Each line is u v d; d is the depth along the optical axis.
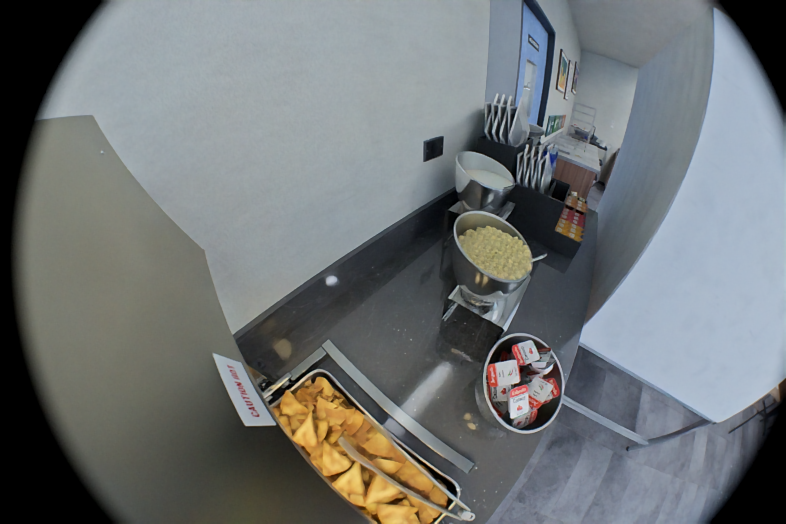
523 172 0.708
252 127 0.267
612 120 2.872
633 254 0.454
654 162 0.414
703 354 0.277
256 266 0.384
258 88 0.239
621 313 0.506
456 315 0.547
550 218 0.676
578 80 2.901
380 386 0.419
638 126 0.617
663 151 0.353
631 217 0.554
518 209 0.747
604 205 1.060
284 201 0.378
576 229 0.699
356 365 0.452
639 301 0.445
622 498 0.435
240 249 0.343
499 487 0.253
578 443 0.837
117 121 0.089
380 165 0.525
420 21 0.363
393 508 0.197
